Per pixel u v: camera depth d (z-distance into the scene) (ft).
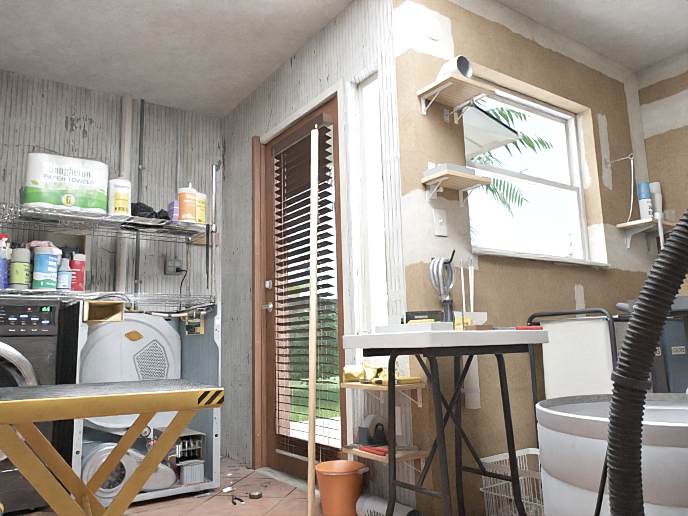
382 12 8.398
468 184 7.658
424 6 8.116
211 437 9.426
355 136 8.999
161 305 11.424
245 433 11.306
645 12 9.634
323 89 9.684
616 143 10.811
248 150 12.162
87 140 11.691
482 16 8.901
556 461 4.166
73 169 9.430
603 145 10.510
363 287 8.631
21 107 11.055
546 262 8.906
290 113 10.646
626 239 10.464
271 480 9.734
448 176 7.261
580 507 3.898
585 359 7.559
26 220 9.895
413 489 5.684
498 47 9.027
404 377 7.340
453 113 8.132
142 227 10.678
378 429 7.463
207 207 13.029
